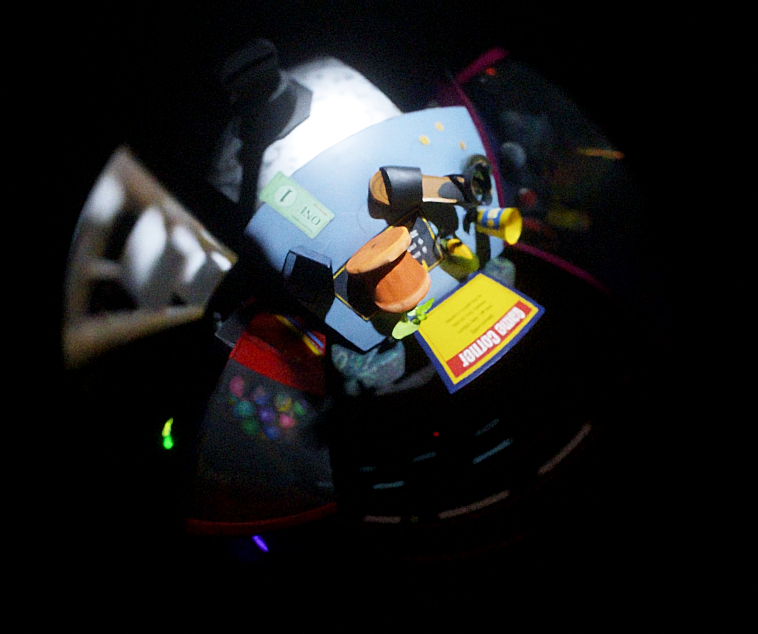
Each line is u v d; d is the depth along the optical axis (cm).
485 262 33.5
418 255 29.1
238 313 30.1
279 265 23.5
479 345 24.4
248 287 94.5
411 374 134.5
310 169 13.0
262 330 27.9
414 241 26.6
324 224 20.8
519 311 20.3
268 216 16.5
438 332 33.4
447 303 36.3
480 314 27.6
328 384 66.7
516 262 36.1
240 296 96.3
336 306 33.6
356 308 35.3
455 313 32.8
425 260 30.3
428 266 31.5
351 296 32.7
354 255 24.2
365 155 12.9
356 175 15.6
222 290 84.9
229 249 67.3
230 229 58.0
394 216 22.4
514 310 21.4
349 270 19.8
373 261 16.6
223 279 79.6
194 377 140.6
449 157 12.7
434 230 25.4
